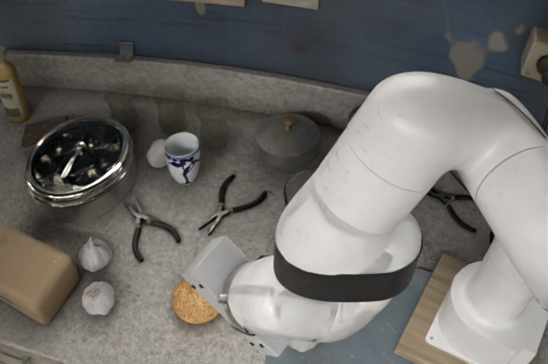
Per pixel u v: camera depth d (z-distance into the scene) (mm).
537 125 432
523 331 771
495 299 722
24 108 928
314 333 556
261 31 872
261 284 522
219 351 800
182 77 957
